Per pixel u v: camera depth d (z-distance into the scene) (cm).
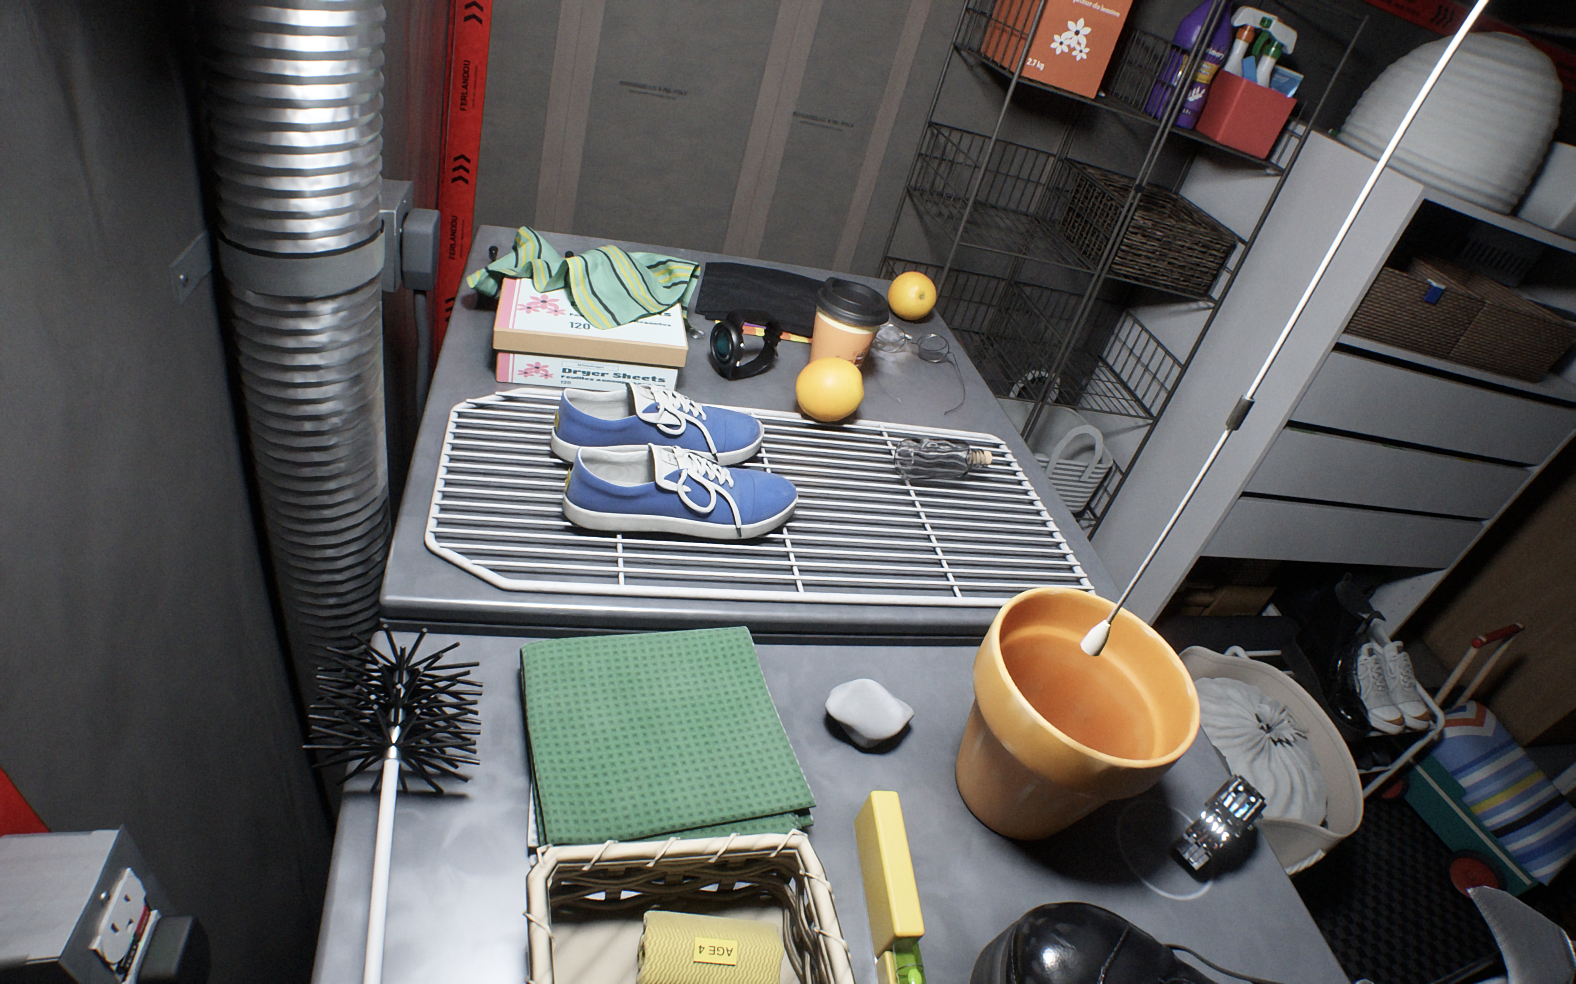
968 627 70.4
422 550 60.5
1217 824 52.6
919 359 105.8
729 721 52.1
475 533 61.9
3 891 28.9
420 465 67.6
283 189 43.3
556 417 69.5
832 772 54.8
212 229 46.9
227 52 38.8
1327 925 165.6
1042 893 51.0
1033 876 51.9
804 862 42.1
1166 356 183.6
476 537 63.0
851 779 54.8
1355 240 134.8
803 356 98.5
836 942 38.8
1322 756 143.6
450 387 76.9
